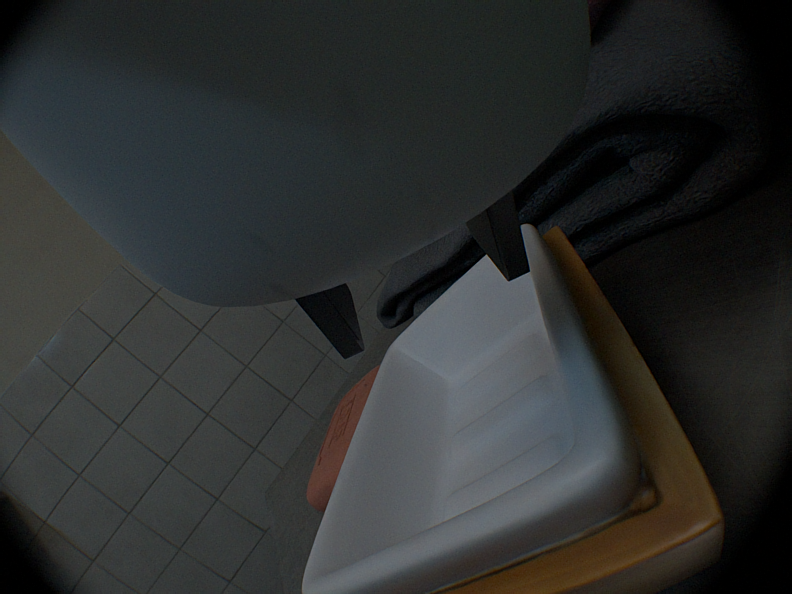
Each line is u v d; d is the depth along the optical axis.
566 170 0.160
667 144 0.131
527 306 0.144
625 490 0.052
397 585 0.071
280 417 1.031
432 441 0.136
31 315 0.888
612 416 0.054
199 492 0.930
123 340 0.945
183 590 0.865
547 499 0.052
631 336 0.127
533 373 0.122
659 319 0.121
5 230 0.900
